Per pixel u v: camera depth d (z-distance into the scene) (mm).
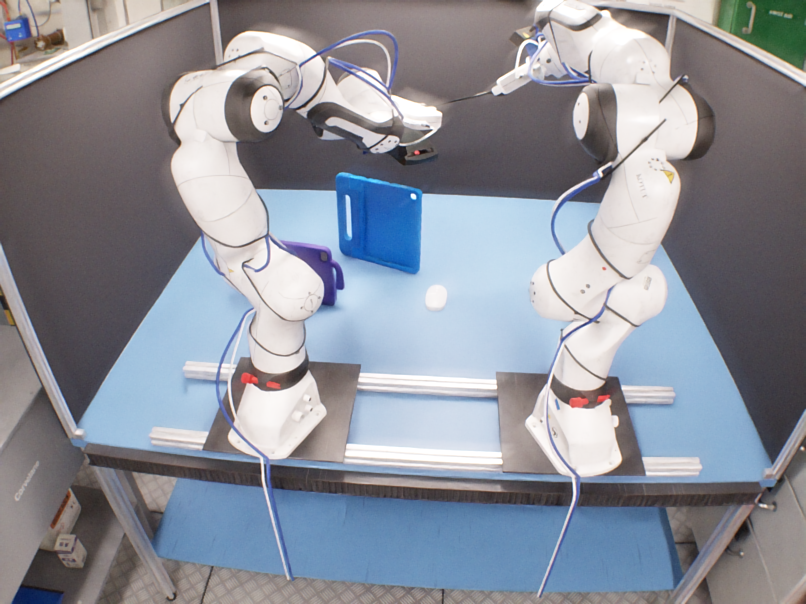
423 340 1514
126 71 1369
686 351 1470
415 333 1537
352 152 2148
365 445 1191
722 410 1291
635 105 775
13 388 1218
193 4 1677
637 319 1014
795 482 1237
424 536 1656
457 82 1963
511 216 2077
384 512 1725
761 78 1228
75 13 2066
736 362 1364
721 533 1264
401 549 1620
